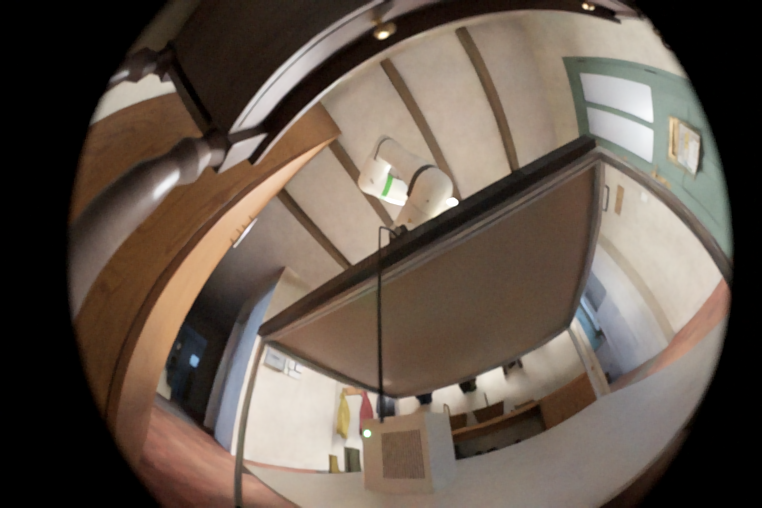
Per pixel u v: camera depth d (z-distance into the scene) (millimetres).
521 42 1047
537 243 530
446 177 577
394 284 583
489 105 1606
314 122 896
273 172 471
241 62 113
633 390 232
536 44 953
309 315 608
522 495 152
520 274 611
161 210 142
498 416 1111
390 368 1008
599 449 126
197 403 2239
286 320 644
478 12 151
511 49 1138
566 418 728
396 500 298
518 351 1128
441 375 1181
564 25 450
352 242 2594
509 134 1710
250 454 899
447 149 1933
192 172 129
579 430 336
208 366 3161
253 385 578
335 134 1160
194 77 90
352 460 1282
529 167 386
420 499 293
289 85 196
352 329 724
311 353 858
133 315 66
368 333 748
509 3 120
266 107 203
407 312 676
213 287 2929
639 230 892
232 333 2591
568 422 559
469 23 932
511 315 780
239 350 1902
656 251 674
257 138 240
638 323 929
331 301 581
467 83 1468
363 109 1616
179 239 175
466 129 1791
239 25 72
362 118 1673
